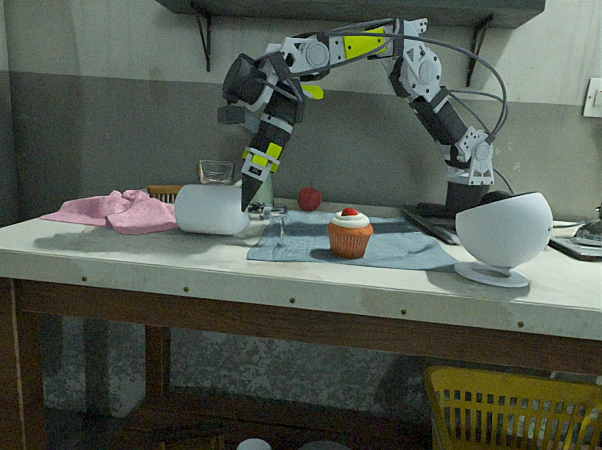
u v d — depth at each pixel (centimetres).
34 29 124.9
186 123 125.7
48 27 124.4
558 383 110.0
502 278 63.2
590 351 61.2
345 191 124.7
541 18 110.6
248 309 65.5
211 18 119.1
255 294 60.3
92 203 86.1
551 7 109.8
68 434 139.0
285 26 117.5
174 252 67.1
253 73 69.3
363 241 69.1
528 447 120.7
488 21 100.8
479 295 57.5
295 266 64.3
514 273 66.4
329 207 114.8
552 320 56.6
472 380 112.1
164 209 84.7
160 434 94.6
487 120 116.8
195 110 124.7
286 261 66.4
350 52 74.8
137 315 67.7
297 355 136.7
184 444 100.0
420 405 135.7
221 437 103.7
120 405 147.5
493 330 62.1
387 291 58.2
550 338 61.4
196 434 96.3
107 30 122.8
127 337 141.9
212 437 98.5
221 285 60.5
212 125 125.0
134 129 127.7
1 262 63.5
